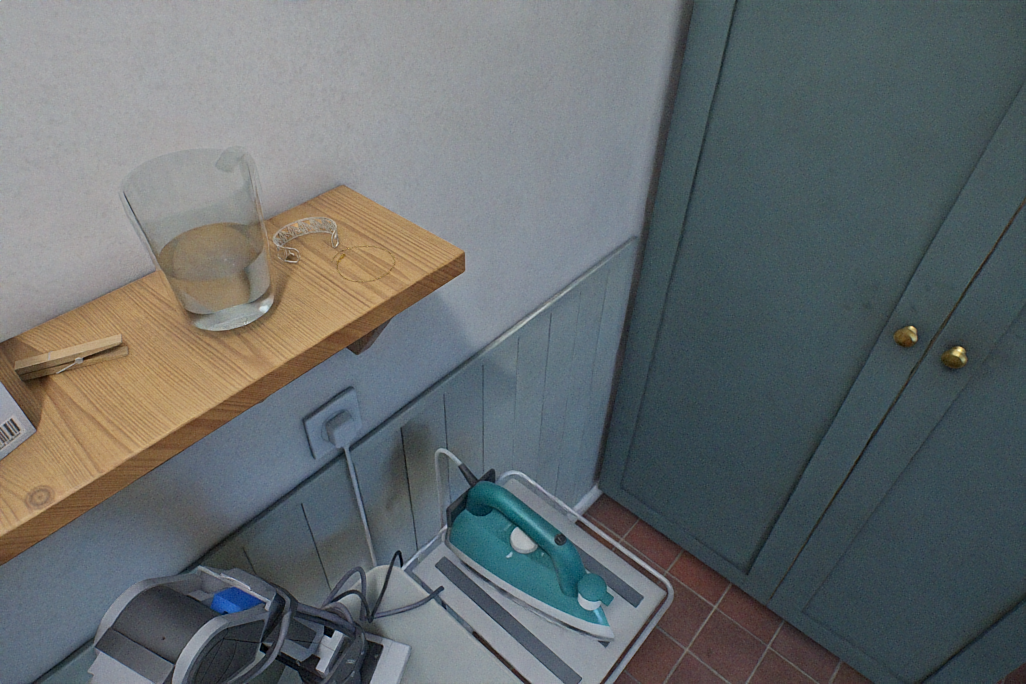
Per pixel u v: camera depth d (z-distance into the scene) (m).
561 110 0.979
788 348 1.300
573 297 1.295
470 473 0.943
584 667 0.879
